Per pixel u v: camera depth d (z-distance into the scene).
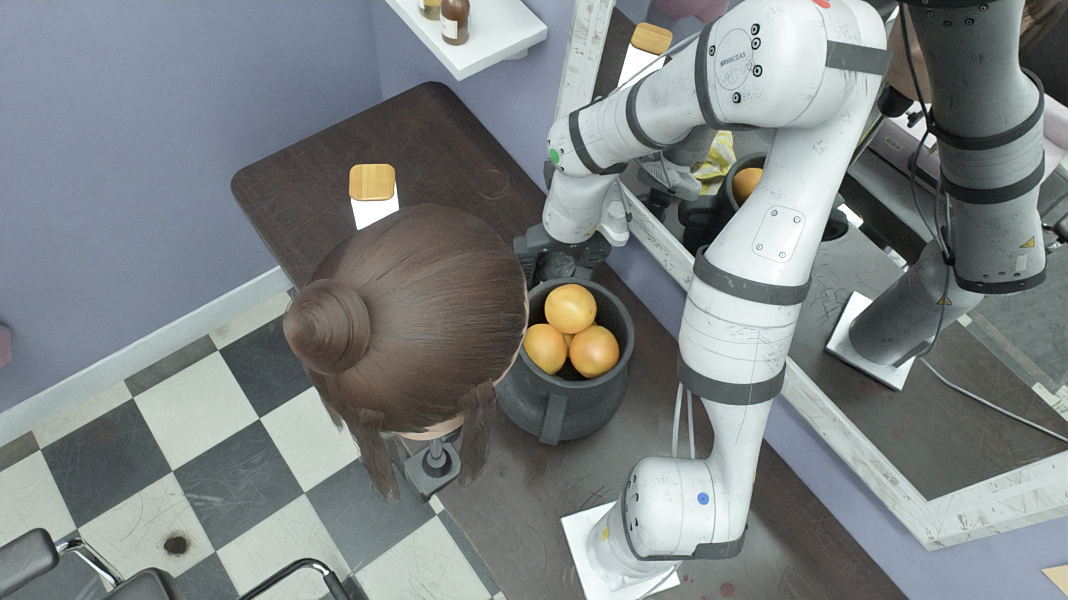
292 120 1.557
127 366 1.832
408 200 1.207
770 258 0.550
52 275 1.469
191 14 1.221
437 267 0.494
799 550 0.984
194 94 1.348
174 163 1.444
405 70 1.476
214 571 1.666
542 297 0.949
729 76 0.502
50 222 1.366
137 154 1.372
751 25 0.480
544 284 0.932
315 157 1.234
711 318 0.576
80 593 1.623
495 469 1.004
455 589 1.687
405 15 0.969
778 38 0.463
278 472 1.783
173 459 1.778
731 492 0.653
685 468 0.681
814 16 0.469
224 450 1.798
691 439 0.733
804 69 0.467
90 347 1.711
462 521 0.967
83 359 1.728
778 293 0.550
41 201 1.318
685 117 0.571
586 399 0.910
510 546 0.957
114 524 1.697
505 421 1.038
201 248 1.688
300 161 1.228
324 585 1.670
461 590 1.687
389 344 0.488
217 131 1.450
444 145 1.268
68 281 1.508
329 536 1.721
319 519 1.738
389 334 0.487
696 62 0.537
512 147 1.253
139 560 1.664
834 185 0.534
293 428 1.838
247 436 1.819
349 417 0.529
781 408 0.986
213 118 1.419
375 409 0.516
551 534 0.968
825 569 0.974
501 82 1.164
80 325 1.632
